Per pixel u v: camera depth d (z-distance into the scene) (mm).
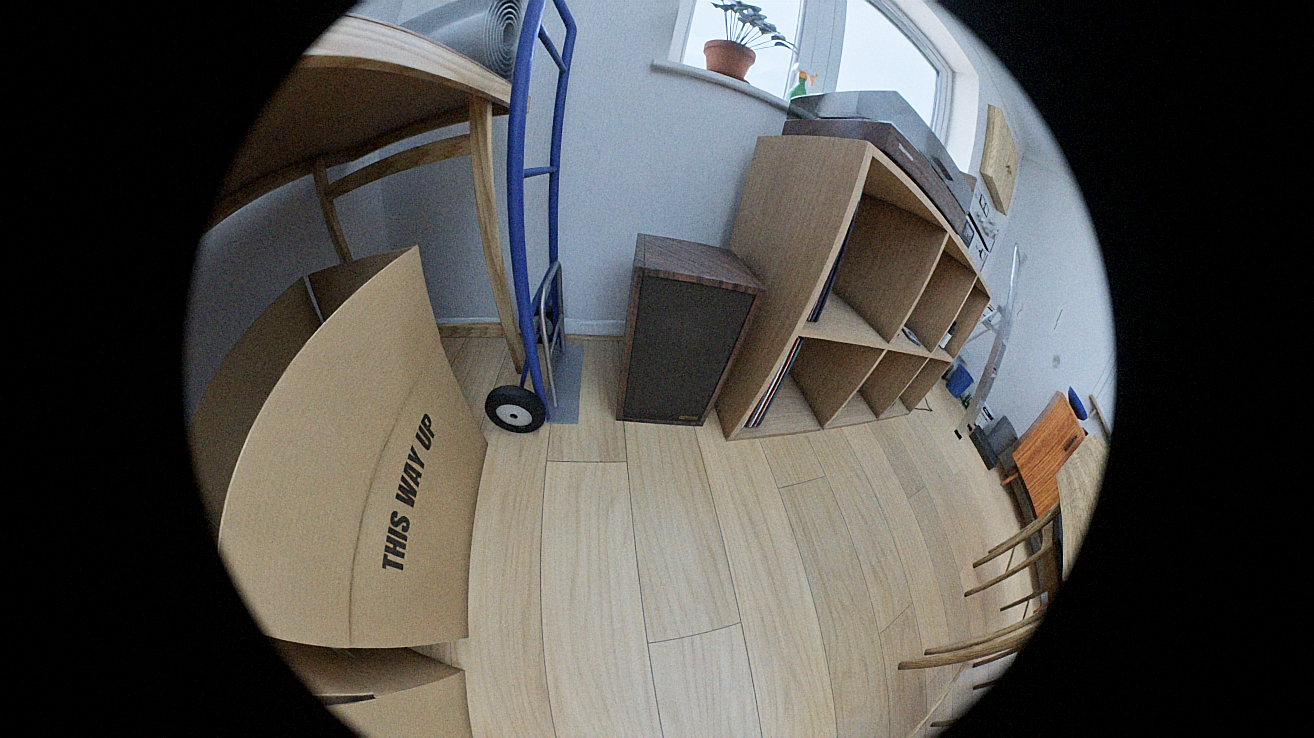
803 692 197
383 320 205
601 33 285
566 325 889
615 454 623
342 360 141
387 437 213
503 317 581
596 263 765
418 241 582
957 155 399
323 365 115
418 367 291
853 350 642
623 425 690
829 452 707
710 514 539
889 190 331
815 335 465
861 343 499
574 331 909
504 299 541
